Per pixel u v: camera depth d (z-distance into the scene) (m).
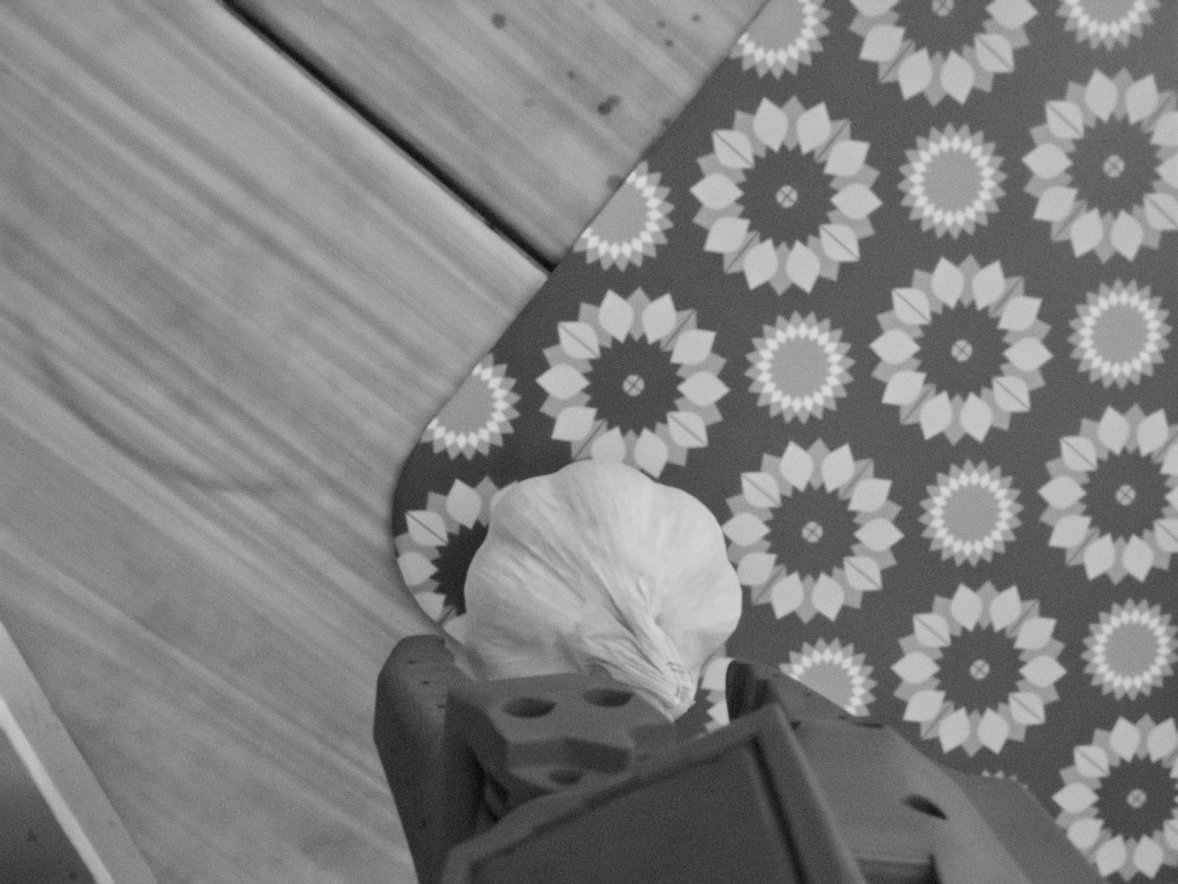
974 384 0.201
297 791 0.201
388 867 0.204
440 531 0.195
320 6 0.184
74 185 0.184
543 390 0.193
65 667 0.194
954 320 0.199
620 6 0.189
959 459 0.202
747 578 0.201
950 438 0.202
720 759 0.073
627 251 0.192
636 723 0.103
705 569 0.163
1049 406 0.203
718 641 0.171
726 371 0.196
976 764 0.210
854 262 0.196
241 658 0.197
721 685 0.203
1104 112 0.197
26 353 0.187
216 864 0.201
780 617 0.203
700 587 0.163
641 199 0.191
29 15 0.180
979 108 0.195
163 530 0.192
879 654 0.206
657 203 0.191
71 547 0.191
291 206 0.188
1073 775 0.213
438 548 0.195
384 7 0.185
